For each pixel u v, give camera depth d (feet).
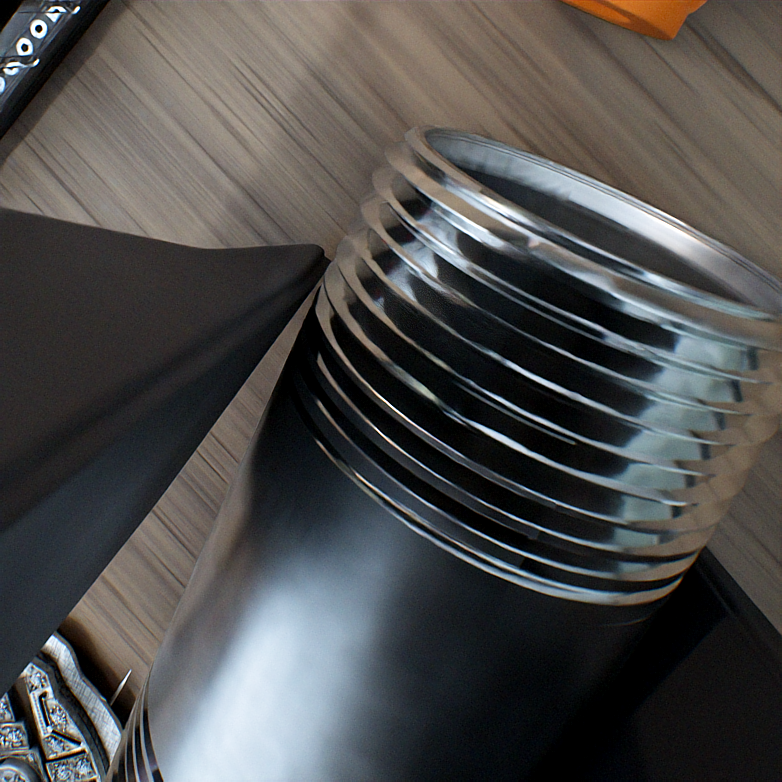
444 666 0.174
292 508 0.192
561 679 0.176
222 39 0.272
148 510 0.218
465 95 0.257
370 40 0.260
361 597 0.178
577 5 0.230
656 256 0.232
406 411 0.172
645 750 0.178
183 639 0.224
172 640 0.233
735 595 0.192
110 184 0.292
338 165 0.271
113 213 0.294
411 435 0.174
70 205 0.298
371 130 0.266
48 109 0.292
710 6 0.235
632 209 0.239
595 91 0.247
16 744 0.326
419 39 0.257
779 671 0.165
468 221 0.165
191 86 0.278
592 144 0.250
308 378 0.199
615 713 0.193
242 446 0.300
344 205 0.273
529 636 0.170
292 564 0.190
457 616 0.170
